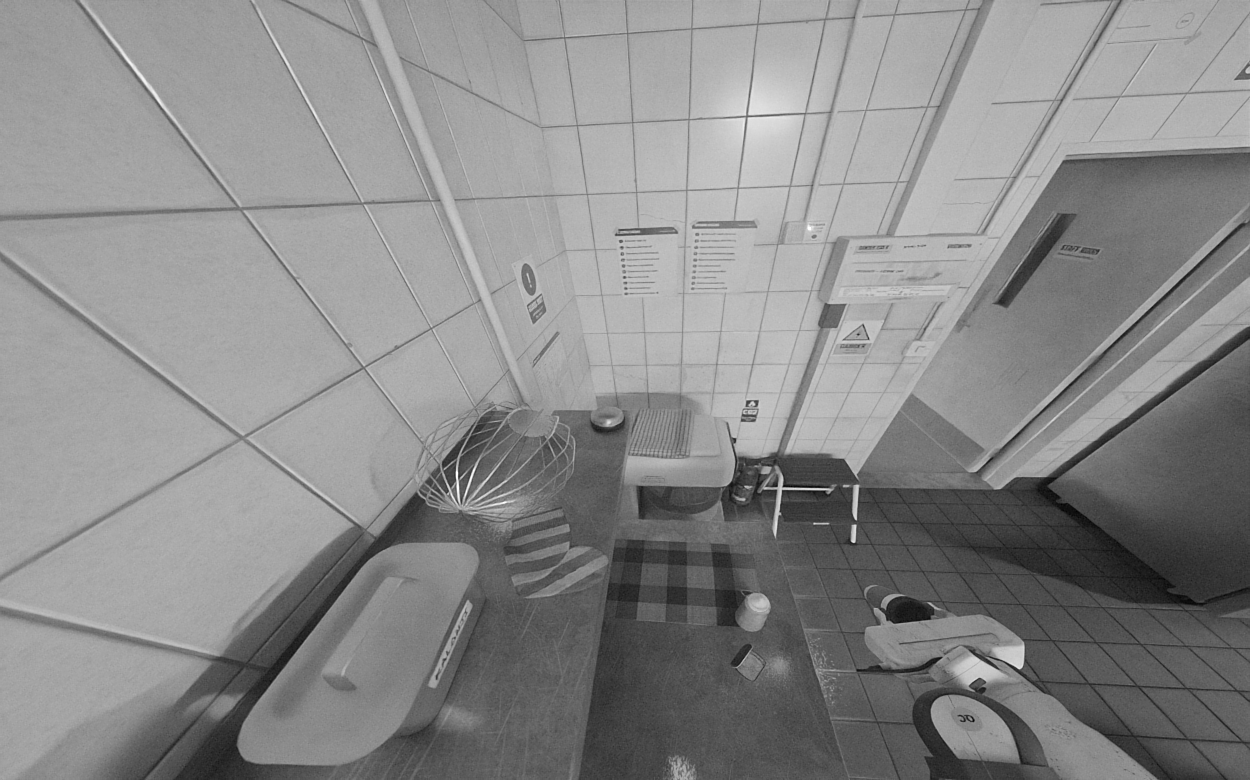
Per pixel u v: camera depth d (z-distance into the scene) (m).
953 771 0.336
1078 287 1.673
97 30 0.227
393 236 0.471
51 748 0.210
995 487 2.168
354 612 0.305
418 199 0.520
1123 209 1.505
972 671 0.443
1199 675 1.340
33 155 0.204
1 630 0.194
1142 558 1.637
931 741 0.363
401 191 0.486
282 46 0.336
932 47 0.872
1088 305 1.636
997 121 0.964
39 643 0.206
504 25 0.794
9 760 0.197
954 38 0.861
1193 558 1.478
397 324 0.478
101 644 0.229
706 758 0.643
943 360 2.475
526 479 0.561
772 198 1.120
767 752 0.647
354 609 0.307
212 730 0.284
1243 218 1.222
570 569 0.421
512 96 0.832
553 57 0.916
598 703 0.718
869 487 2.224
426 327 0.536
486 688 0.323
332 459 0.386
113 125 0.234
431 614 0.301
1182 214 1.337
